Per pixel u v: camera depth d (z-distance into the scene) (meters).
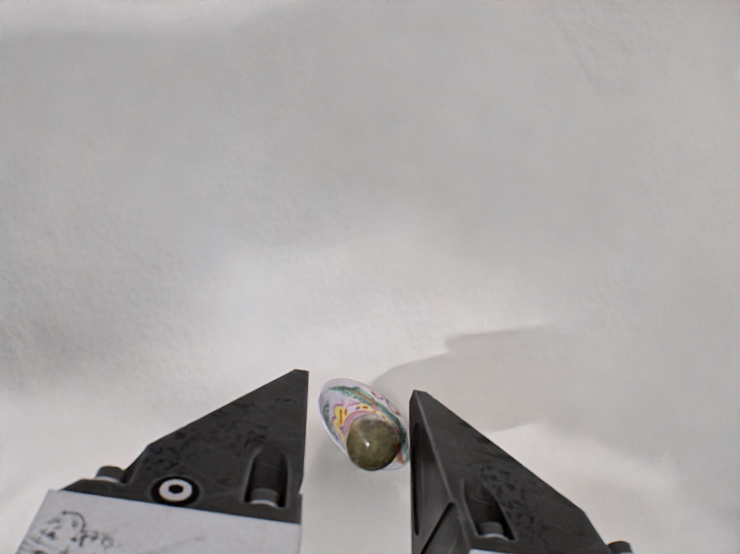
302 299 0.194
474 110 0.204
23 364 0.186
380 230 0.198
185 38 0.200
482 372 0.195
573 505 0.125
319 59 0.203
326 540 0.186
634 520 0.193
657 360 0.199
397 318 0.195
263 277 0.194
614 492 0.193
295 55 0.202
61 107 0.195
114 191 0.193
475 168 0.202
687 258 0.203
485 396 0.194
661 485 0.195
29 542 0.085
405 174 0.200
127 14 0.200
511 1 0.209
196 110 0.198
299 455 0.120
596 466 0.194
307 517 0.186
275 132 0.199
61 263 0.190
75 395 0.186
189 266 0.192
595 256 0.201
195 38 0.201
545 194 0.203
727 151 0.209
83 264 0.190
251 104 0.199
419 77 0.204
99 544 0.087
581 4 0.211
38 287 0.189
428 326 0.195
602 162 0.205
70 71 0.197
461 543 0.107
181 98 0.198
